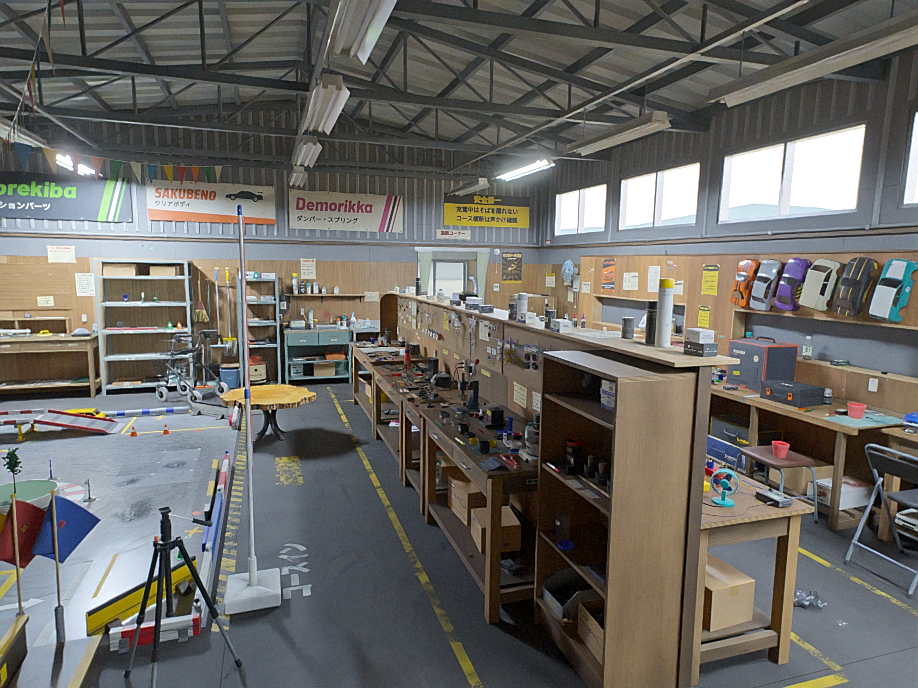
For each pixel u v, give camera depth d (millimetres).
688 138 6371
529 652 2743
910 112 4244
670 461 2307
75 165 5541
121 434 6047
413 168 8757
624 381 2188
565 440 2864
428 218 9227
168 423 6465
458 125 8176
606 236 7934
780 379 4901
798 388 4440
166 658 2682
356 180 8788
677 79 5281
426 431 4002
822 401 4490
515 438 3373
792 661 2724
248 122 8227
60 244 7728
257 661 2663
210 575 3376
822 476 4463
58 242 7718
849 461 4575
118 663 2650
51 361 7877
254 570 3132
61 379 7824
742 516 2484
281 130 6452
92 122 7440
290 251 8639
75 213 7703
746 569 3528
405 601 3136
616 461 2226
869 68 4339
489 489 2875
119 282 7998
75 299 7865
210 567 3405
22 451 5498
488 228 9567
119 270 7646
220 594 3187
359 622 2951
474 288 12265
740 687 2549
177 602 3112
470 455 3086
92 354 7574
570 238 8865
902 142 4283
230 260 8398
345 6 2447
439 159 8890
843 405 4514
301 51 6538
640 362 2513
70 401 7406
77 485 4686
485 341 4497
